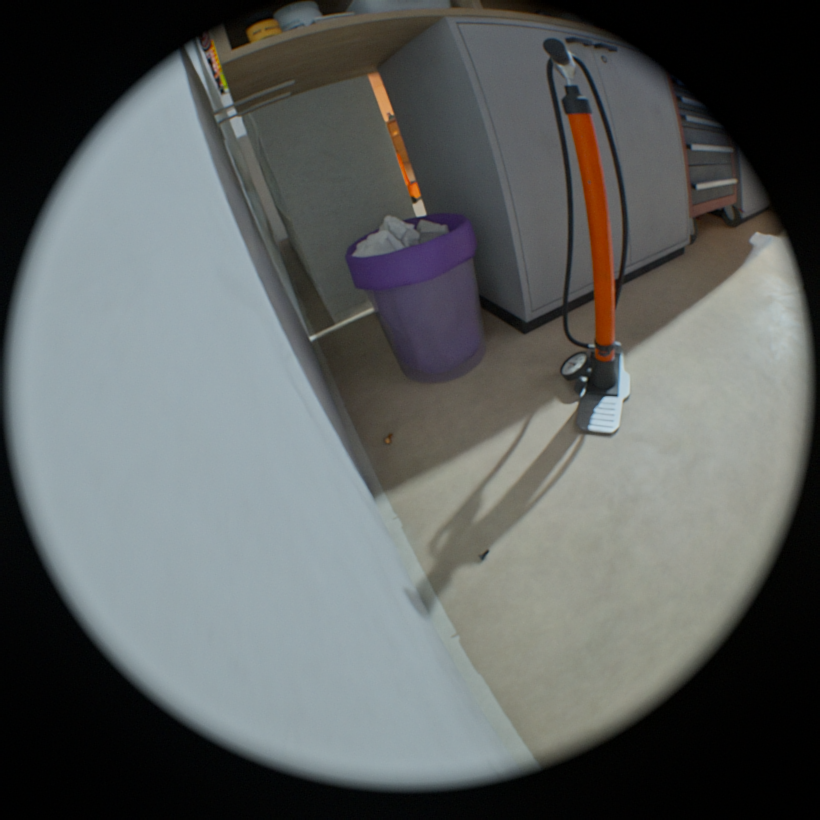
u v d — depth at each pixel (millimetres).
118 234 85
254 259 509
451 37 454
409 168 5972
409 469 678
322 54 509
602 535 458
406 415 797
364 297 1250
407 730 104
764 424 444
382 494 649
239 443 140
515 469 607
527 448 634
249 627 71
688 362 645
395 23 423
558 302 859
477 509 569
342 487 361
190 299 148
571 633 361
